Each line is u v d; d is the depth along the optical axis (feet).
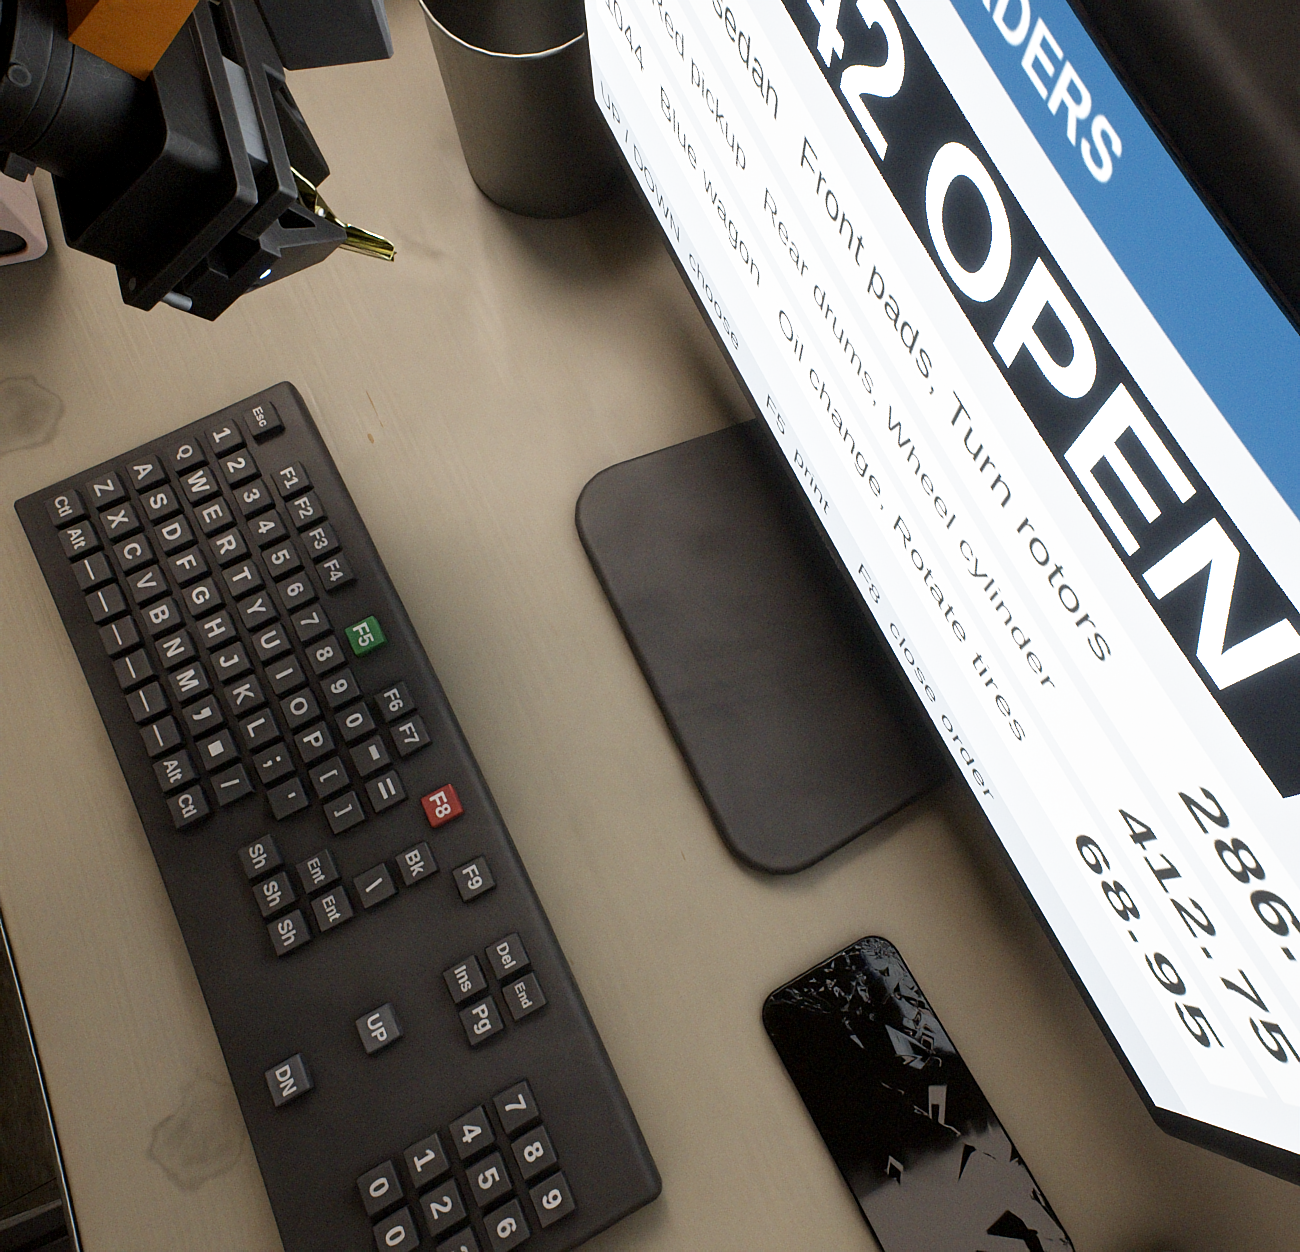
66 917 1.805
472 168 2.135
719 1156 1.687
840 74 0.949
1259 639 0.739
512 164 2.023
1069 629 0.979
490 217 2.163
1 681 1.916
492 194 2.143
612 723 1.874
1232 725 0.812
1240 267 0.620
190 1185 1.695
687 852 1.810
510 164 2.026
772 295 1.337
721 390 2.051
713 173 1.359
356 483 2.010
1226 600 0.752
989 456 0.978
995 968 1.754
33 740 1.887
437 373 2.070
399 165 2.198
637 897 1.792
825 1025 1.708
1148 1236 1.655
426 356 2.081
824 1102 1.677
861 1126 1.667
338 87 2.248
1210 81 0.605
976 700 1.272
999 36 0.733
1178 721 0.879
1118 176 0.679
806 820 1.776
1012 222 0.796
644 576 1.900
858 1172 1.650
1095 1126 1.693
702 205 1.452
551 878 1.803
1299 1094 0.988
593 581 1.948
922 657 1.384
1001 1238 1.624
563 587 1.946
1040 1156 1.682
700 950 1.767
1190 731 0.870
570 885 1.799
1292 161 0.586
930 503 1.146
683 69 1.312
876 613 1.485
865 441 1.247
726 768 1.802
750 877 1.797
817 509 1.535
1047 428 0.865
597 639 1.917
